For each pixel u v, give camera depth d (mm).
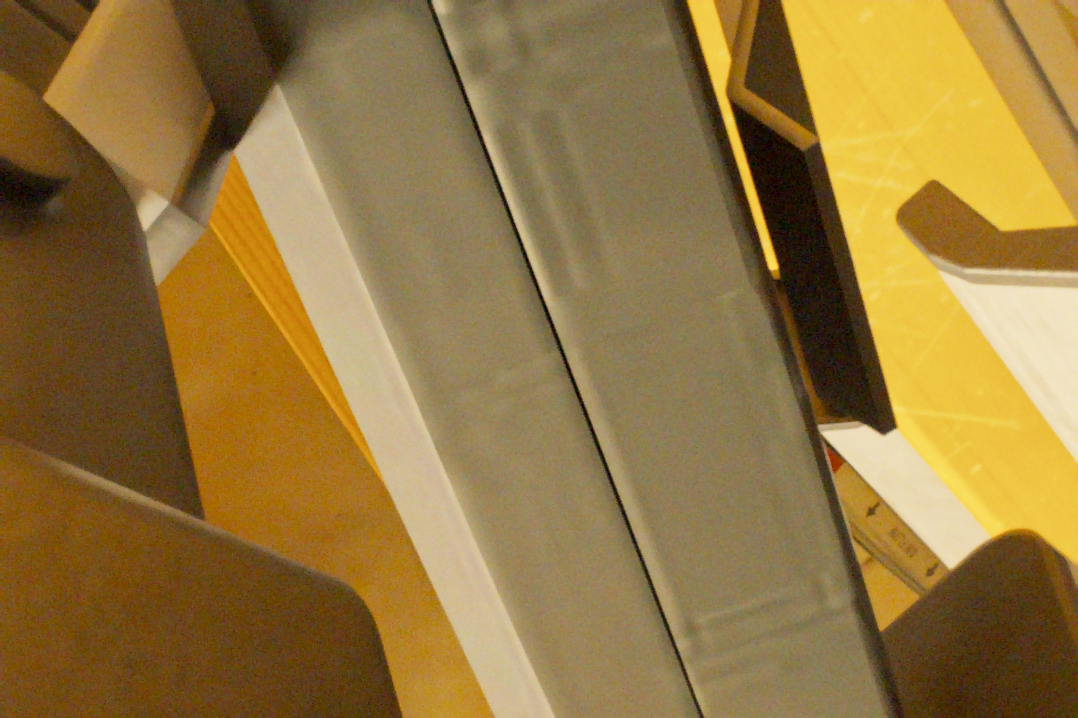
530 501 92
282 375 1740
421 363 87
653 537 94
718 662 98
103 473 61
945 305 367
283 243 88
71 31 93
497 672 100
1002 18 286
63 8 94
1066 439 287
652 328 88
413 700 2123
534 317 86
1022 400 399
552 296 86
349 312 87
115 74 83
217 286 1643
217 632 50
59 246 69
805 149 95
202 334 1667
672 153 83
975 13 293
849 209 337
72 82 80
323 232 84
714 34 297
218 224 1274
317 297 88
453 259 85
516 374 88
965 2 293
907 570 1676
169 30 89
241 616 51
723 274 87
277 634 52
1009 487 417
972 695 119
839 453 1469
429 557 97
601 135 83
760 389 90
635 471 92
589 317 87
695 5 292
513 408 89
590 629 96
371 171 82
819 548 95
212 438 1746
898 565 1769
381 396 90
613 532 93
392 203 83
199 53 83
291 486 1831
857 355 102
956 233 243
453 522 93
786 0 300
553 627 96
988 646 121
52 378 63
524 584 94
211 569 52
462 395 88
